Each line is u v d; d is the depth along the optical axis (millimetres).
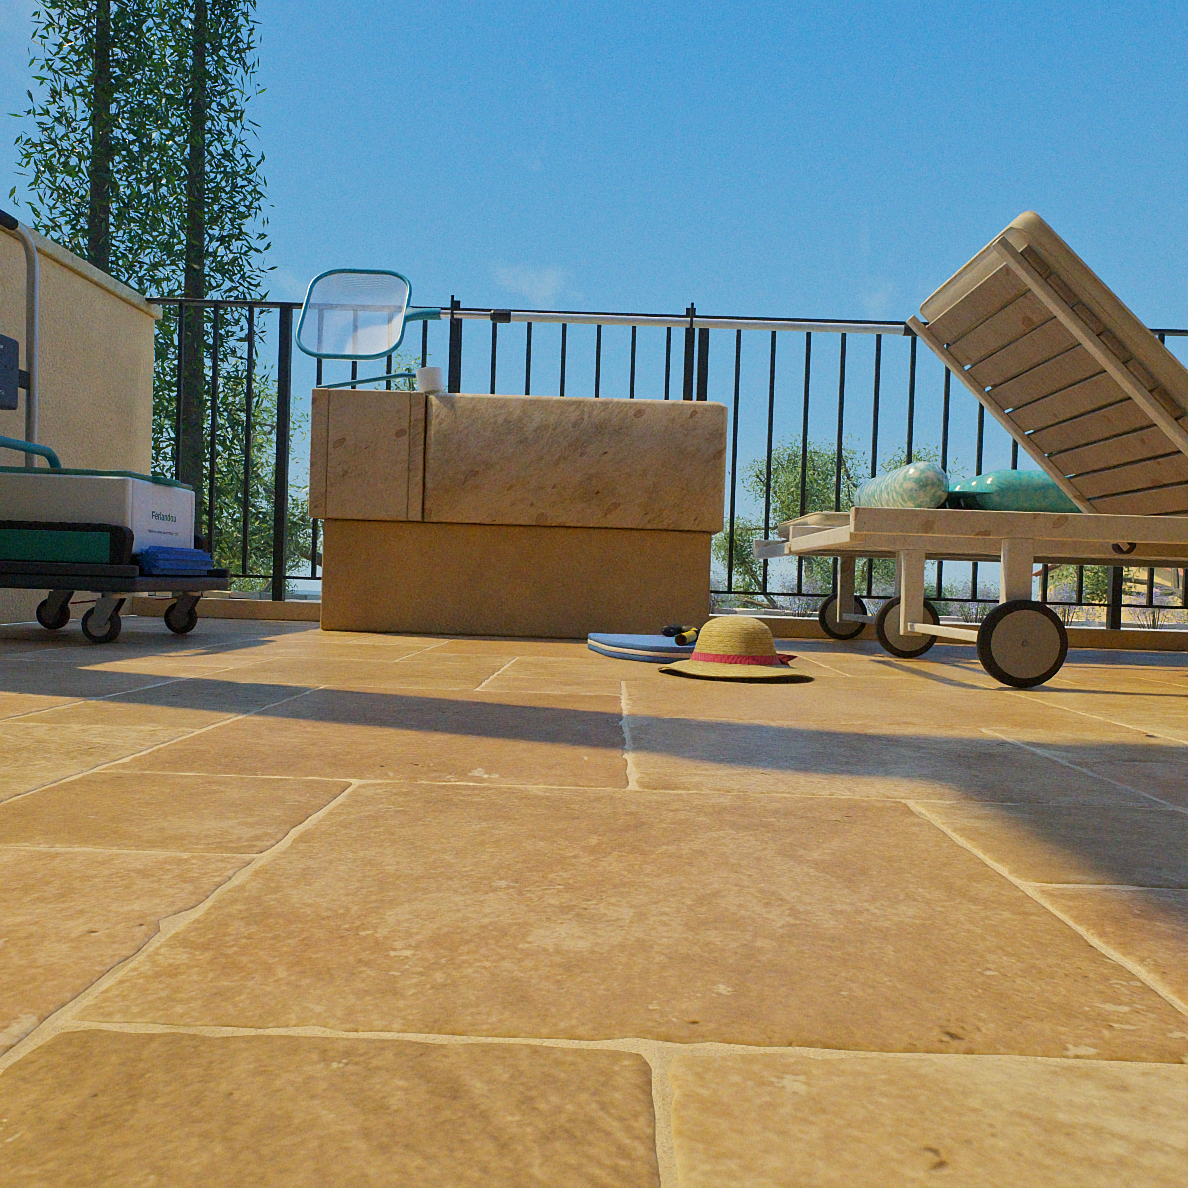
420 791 719
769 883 525
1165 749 1045
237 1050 324
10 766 760
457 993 374
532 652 2111
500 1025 348
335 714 1095
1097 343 1729
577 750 915
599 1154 272
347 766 803
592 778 788
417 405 2598
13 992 363
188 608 2310
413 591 2637
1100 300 1717
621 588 2632
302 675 1491
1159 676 2039
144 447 3163
